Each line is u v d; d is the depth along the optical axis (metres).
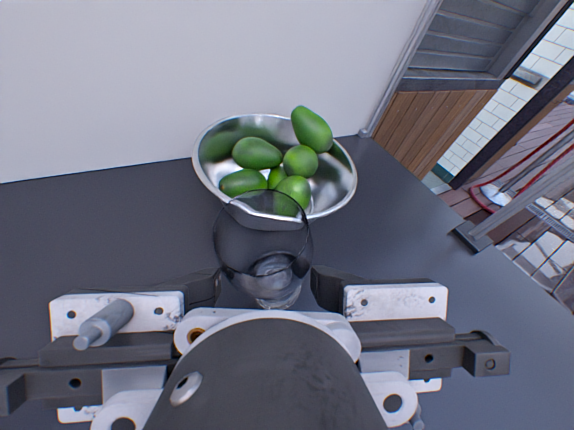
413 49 0.505
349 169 0.375
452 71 0.859
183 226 0.352
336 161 0.408
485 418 0.273
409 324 0.090
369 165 0.570
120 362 0.075
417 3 0.445
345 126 0.611
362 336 0.084
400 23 0.460
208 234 0.352
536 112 1.550
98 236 0.314
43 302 0.254
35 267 0.274
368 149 0.619
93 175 0.377
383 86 0.569
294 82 0.442
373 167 0.568
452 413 0.269
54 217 0.318
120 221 0.335
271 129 0.436
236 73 0.379
